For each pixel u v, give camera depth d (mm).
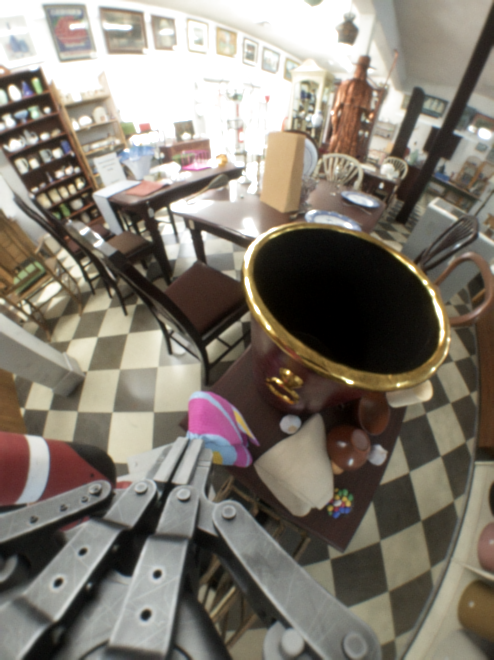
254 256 240
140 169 1241
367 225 766
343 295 409
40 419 921
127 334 1314
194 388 1104
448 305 1511
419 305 242
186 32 1357
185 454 83
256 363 353
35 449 177
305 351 162
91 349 1239
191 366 1183
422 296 236
